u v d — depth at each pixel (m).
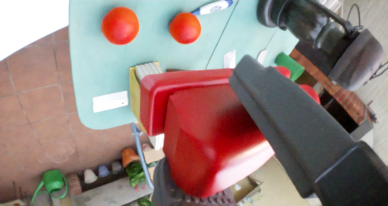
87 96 0.323
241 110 0.067
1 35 0.210
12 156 1.043
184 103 0.063
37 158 1.258
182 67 0.422
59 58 0.849
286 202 2.877
